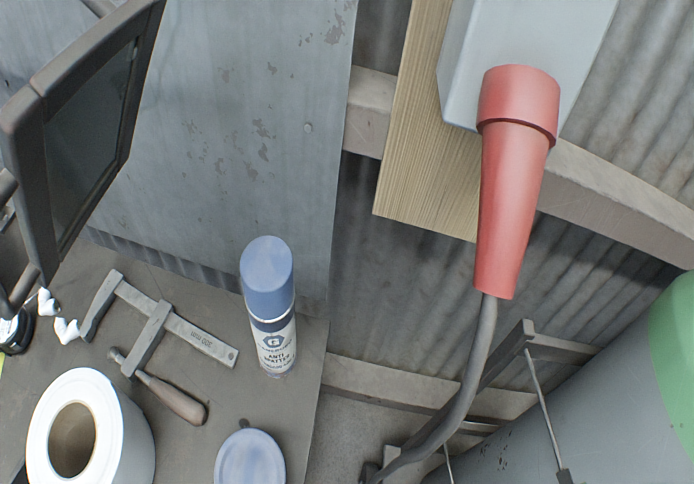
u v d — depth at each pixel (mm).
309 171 459
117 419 299
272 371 454
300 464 408
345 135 428
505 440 523
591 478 305
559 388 434
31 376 372
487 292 231
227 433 412
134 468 309
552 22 196
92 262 510
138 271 521
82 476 254
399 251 730
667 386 219
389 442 1232
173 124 438
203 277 929
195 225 583
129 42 208
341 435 1223
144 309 471
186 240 620
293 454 414
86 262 507
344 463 1165
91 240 970
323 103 387
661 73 357
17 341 366
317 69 359
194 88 395
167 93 404
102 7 210
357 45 457
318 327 526
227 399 438
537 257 650
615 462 272
